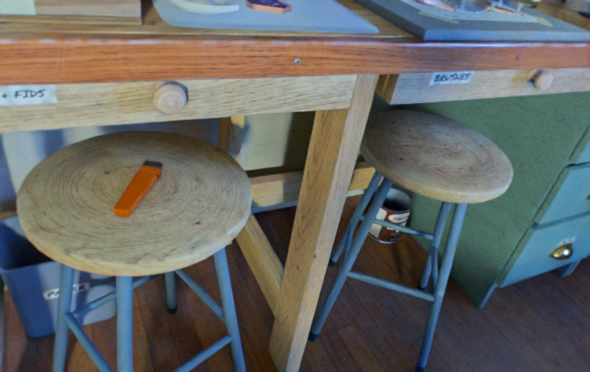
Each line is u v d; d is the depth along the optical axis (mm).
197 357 831
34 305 961
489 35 557
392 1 597
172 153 755
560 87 816
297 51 438
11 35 331
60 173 663
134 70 378
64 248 549
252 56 420
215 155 772
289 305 941
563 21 691
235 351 909
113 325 1088
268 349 1105
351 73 484
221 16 451
